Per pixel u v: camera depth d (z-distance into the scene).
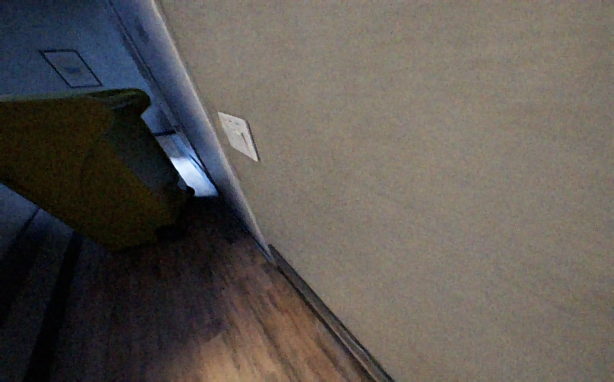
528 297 0.155
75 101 0.931
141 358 1.008
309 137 0.272
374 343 0.549
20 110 0.903
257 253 1.542
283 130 0.318
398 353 0.444
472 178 0.142
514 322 0.176
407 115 0.154
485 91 0.113
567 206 0.112
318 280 0.672
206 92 0.535
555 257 0.128
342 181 0.266
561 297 0.138
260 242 1.483
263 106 0.327
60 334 1.128
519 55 0.097
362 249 0.322
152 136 1.735
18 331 0.982
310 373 0.919
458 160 0.143
